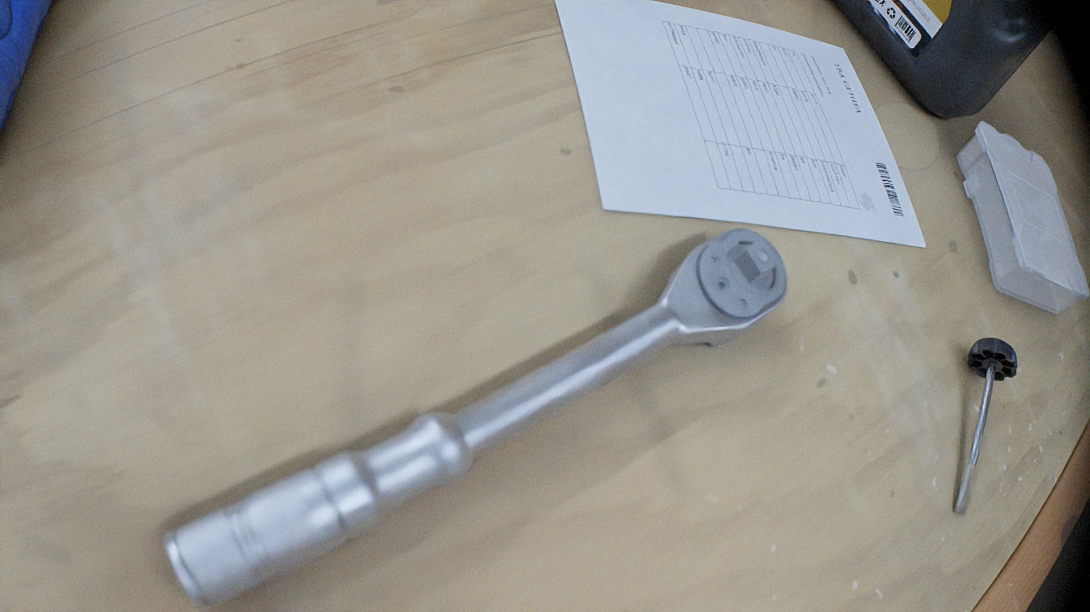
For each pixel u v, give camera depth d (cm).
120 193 27.1
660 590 21.4
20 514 22.1
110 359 24.4
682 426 23.6
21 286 25.5
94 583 21.3
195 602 19.3
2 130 28.6
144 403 23.8
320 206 26.9
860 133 29.7
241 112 28.7
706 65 30.6
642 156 28.1
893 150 29.5
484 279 25.7
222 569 19.2
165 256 26.0
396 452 20.9
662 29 31.5
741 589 21.2
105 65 30.0
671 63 30.5
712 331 22.8
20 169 27.7
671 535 22.1
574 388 22.0
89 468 22.9
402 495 20.8
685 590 21.3
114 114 28.7
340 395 24.0
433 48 30.3
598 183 27.4
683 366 24.5
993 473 22.4
